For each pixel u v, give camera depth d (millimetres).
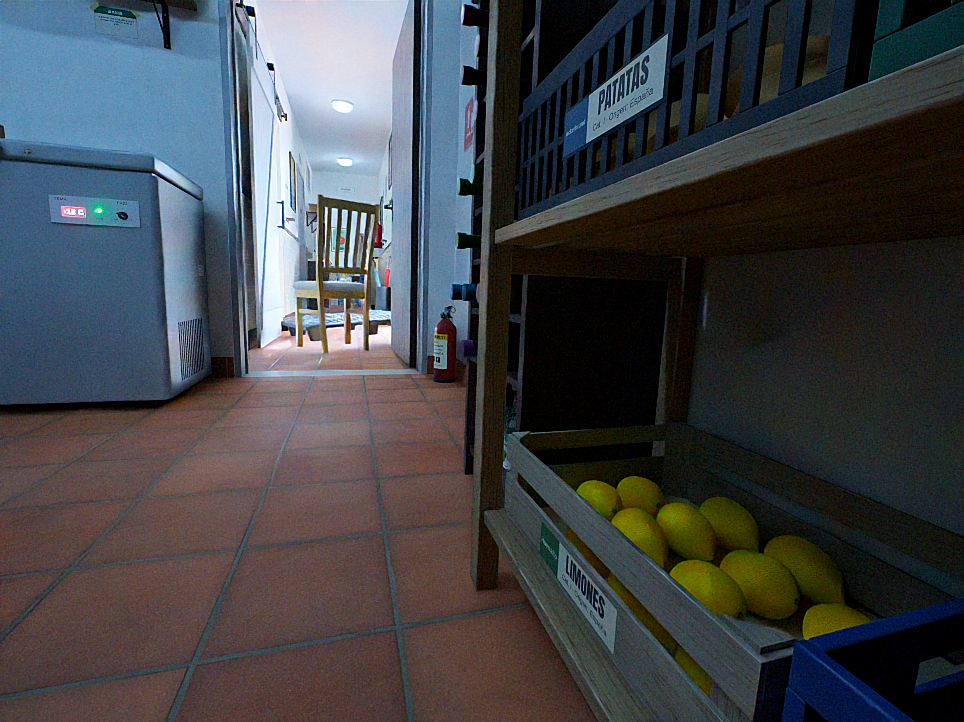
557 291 711
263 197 3176
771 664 244
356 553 746
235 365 2121
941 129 162
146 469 1050
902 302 445
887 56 175
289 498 931
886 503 459
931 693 253
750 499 582
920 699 251
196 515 850
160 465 1076
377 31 3699
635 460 685
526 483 631
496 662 536
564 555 457
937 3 181
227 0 1926
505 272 602
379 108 5274
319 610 612
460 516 881
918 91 149
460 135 2209
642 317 763
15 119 1765
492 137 571
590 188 406
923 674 375
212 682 495
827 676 203
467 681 508
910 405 439
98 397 1482
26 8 1726
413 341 2499
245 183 2987
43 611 592
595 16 663
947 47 158
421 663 530
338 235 2924
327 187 8259
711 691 281
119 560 705
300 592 646
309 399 1756
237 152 2061
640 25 684
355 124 5815
